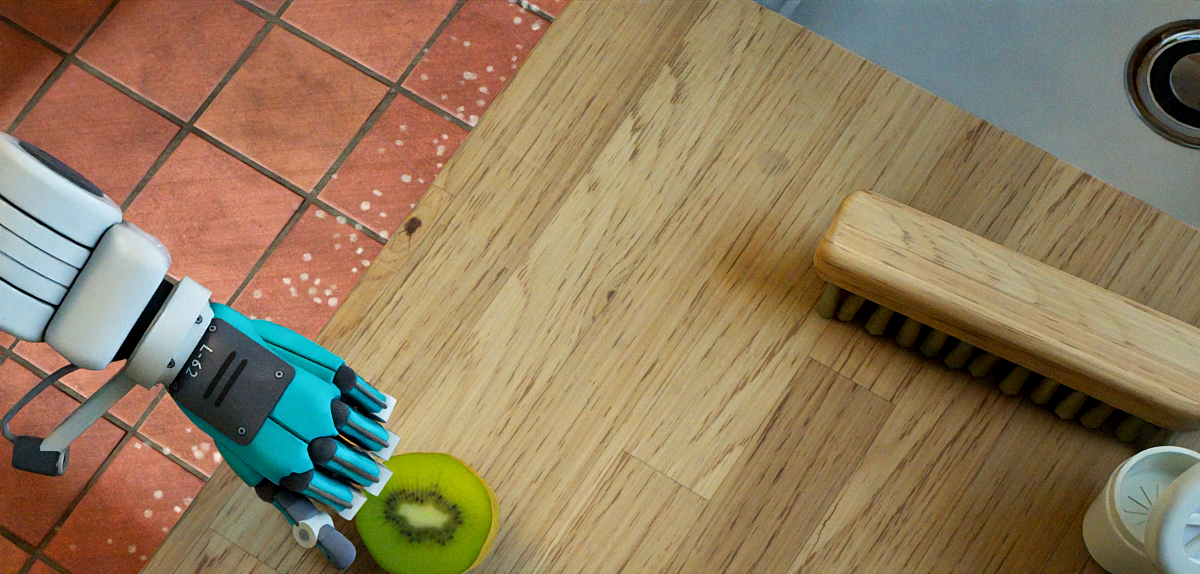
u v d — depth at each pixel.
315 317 1.804
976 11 1.104
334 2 1.921
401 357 0.789
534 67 0.830
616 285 0.792
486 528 0.716
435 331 0.792
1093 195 0.788
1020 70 1.089
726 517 0.755
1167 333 0.719
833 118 0.810
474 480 0.719
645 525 0.756
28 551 1.750
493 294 0.795
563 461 0.768
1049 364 0.725
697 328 0.783
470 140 0.821
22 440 0.700
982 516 0.746
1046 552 0.739
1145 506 0.716
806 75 0.818
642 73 0.825
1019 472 0.751
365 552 0.762
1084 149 1.069
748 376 0.774
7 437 0.704
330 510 0.769
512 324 0.790
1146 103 1.074
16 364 1.813
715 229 0.797
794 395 0.769
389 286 0.801
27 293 0.652
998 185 0.793
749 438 0.765
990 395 0.763
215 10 1.929
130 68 1.914
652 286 0.791
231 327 0.663
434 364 0.787
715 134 0.812
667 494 0.760
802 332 0.778
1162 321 0.720
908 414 0.763
